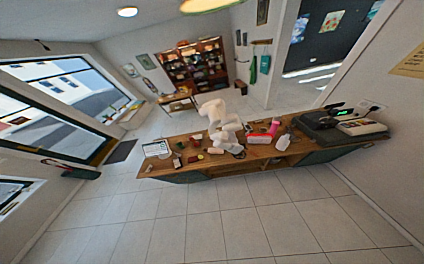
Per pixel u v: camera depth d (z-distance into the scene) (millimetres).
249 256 1006
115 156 2535
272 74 1951
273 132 921
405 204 850
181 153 1110
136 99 4277
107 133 2792
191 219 1312
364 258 879
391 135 801
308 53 4016
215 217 1280
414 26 588
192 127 2819
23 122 1662
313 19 3239
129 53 3453
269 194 1347
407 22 603
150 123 3474
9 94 1635
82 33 2325
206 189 1547
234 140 1013
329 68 3951
